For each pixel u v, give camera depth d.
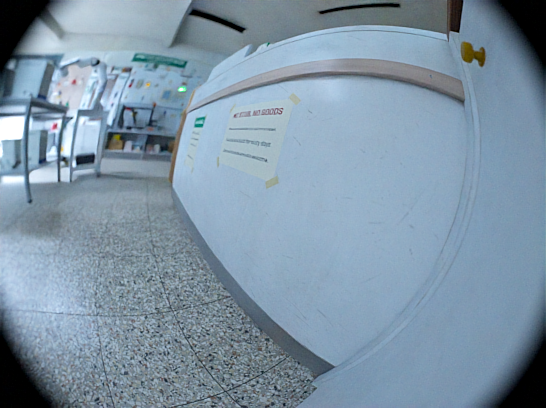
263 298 0.402
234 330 0.379
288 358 0.313
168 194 1.230
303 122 0.317
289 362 0.298
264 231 0.397
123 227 0.590
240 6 0.929
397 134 0.189
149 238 0.630
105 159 1.622
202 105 0.764
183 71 2.255
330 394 0.106
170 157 2.708
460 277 0.062
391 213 0.205
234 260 0.496
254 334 0.384
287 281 0.346
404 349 0.078
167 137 2.856
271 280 0.381
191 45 2.018
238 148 0.480
